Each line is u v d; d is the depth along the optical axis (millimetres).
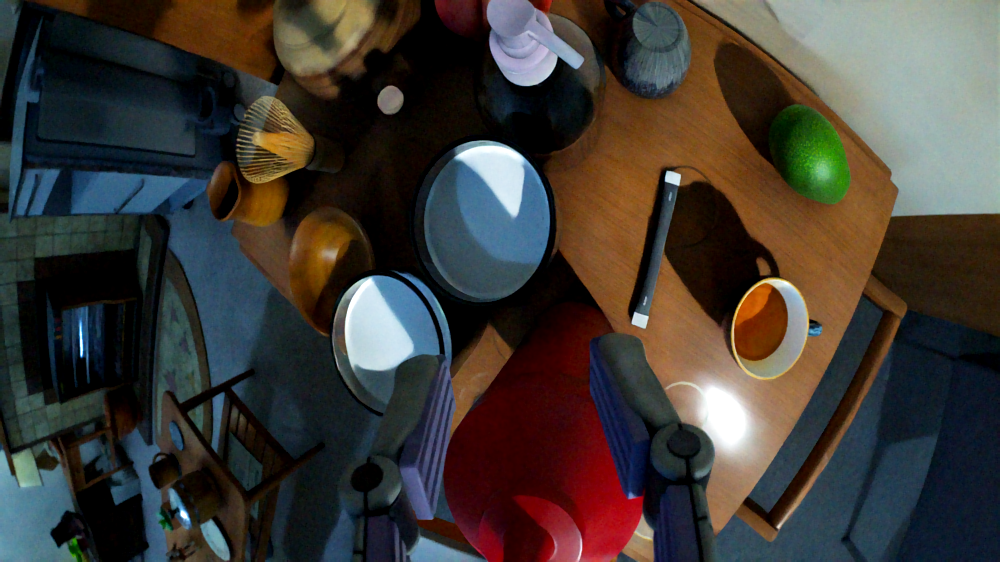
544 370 151
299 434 1269
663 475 58
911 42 165
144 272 1425
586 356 177
